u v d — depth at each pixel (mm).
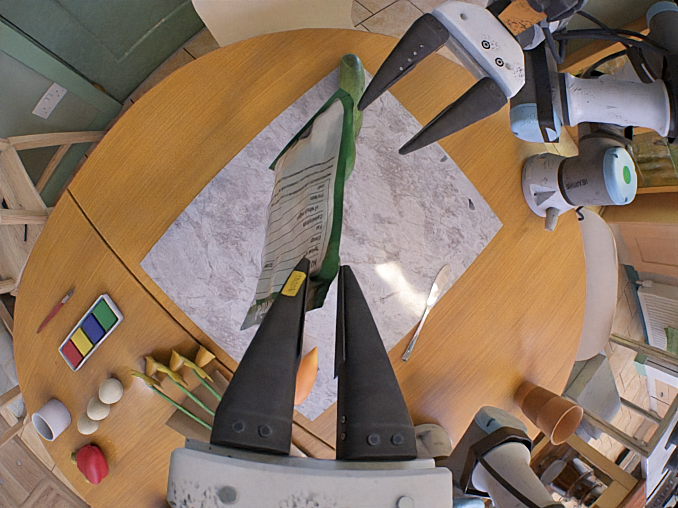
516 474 260
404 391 511
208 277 454
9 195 441
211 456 77
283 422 96
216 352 466
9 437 525
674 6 91
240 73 433
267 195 455
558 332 551
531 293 530
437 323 507
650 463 565
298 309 139
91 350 433
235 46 427
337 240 173
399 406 108
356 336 133
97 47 677
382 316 493
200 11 494
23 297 405
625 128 324
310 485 77
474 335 519
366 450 93
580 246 541
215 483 70
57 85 636
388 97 464
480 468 308
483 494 323
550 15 147
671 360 728
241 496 69
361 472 83
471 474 318
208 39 1077
